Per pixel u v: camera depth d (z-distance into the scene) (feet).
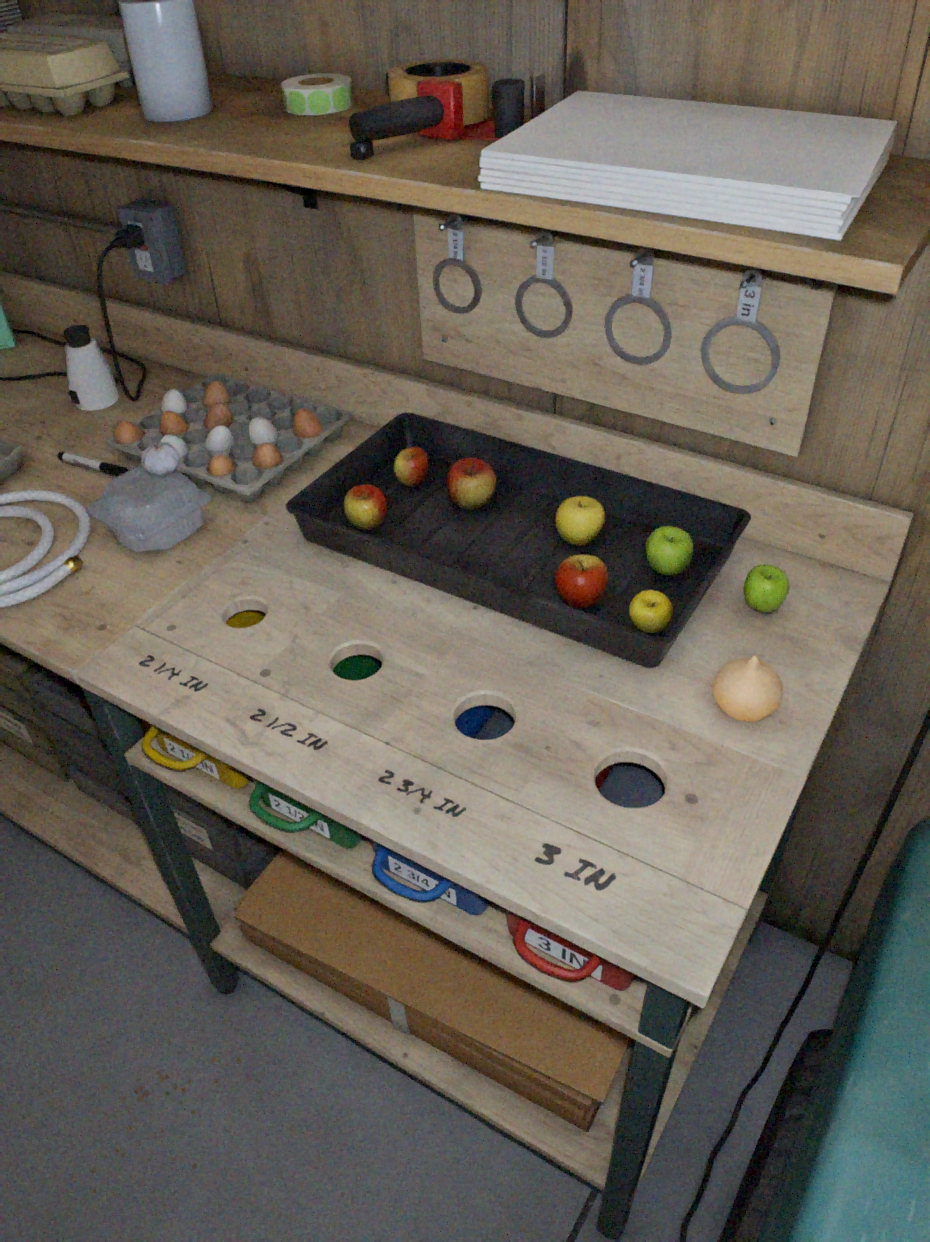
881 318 3.424
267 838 3.853
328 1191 4.859
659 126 2.953
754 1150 4.685
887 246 2.472
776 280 3.489
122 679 3.709
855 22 2.918
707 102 3.300
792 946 5.792
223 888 5.572
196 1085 5.289
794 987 5.595
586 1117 4.382
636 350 3.976
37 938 6.007
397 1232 4.705
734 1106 5.102
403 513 4.450
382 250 4.436
